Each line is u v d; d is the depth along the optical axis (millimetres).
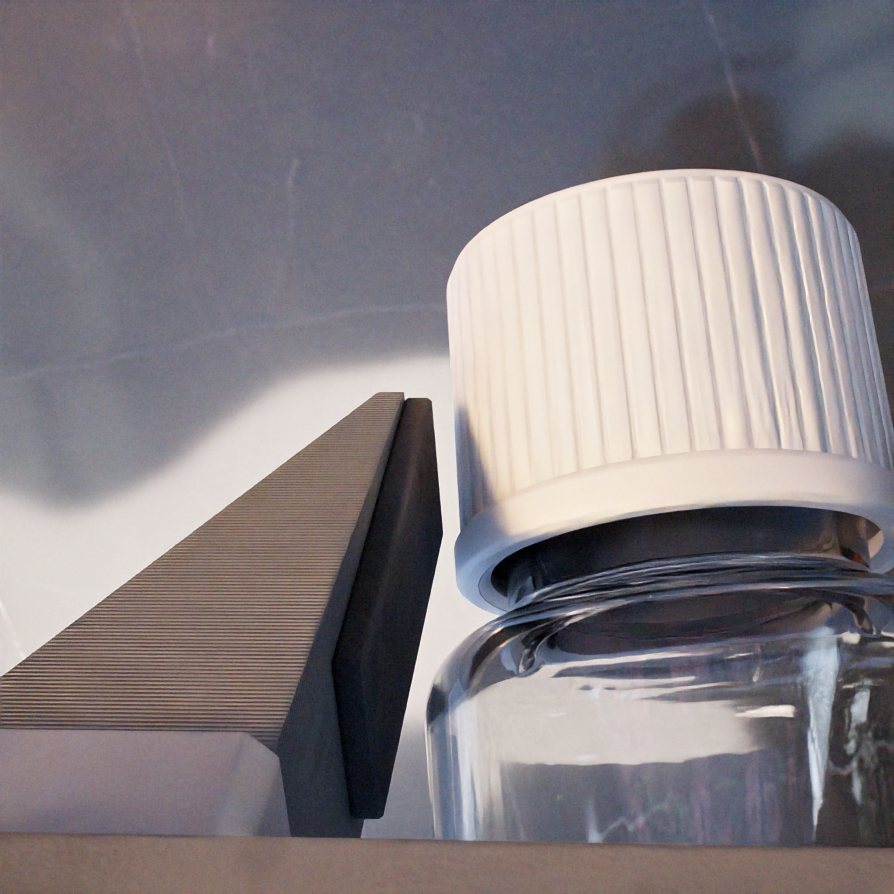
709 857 66
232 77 297
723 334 126
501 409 131
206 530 115
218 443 310
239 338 306
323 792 104
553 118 291
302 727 99
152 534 315
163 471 312
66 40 299
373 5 291
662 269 128
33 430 314
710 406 124
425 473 130
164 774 86
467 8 289
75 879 67
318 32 293
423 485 129
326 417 306
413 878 66
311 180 298
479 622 310
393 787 319
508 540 127
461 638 311
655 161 290
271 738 93
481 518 130
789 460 123
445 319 300
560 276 130
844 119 284
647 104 288
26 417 314
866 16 281
